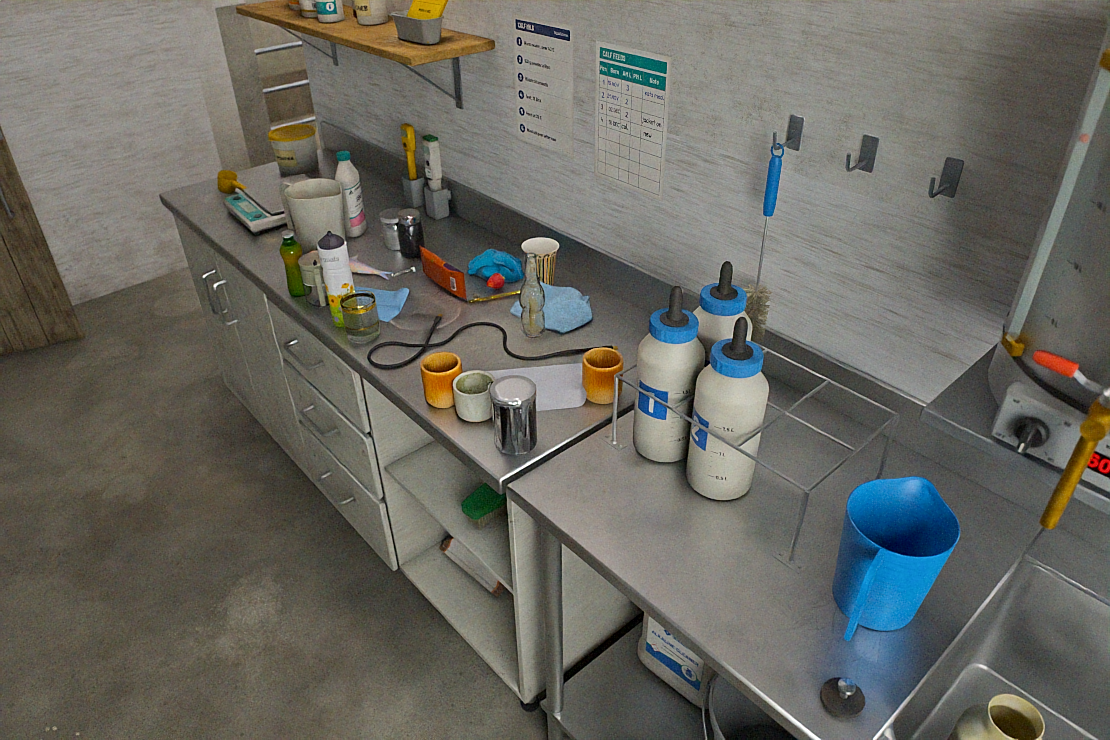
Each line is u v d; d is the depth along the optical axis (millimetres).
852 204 1299
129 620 2147
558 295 1804
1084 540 1192
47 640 2089
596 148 1723
